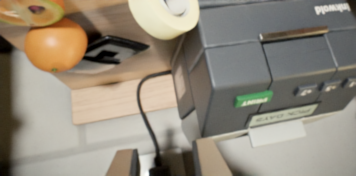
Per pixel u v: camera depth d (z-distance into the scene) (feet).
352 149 1.886
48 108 1.806
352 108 1.986
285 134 1.111
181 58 1.219
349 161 1.857
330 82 0.959
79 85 1.743
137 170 0.412
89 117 1.748
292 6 0.985
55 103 1.821
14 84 1.839
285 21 0.959
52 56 0.859
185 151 1.789
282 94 0.955
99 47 1.130
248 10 0.952
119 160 0.413
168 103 1.820
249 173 1.778
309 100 1.034
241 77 0.862
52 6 0.695
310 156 1.846
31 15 0.738
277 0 0.999
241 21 0.933
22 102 1.805
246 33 0.920
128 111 1.781
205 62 0.873
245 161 1.800
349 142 1.901
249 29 0.927
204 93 0.924
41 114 1.790
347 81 0.980
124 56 1.272
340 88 1.025
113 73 1.650
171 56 1.471
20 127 1.753
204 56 0.878
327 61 0.927
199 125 1.040
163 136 1.809
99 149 1.749
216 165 0.388
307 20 0.973
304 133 1.123
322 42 0.951
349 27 0.991
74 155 1.725
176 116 1.860
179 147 1.760
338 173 1.825
